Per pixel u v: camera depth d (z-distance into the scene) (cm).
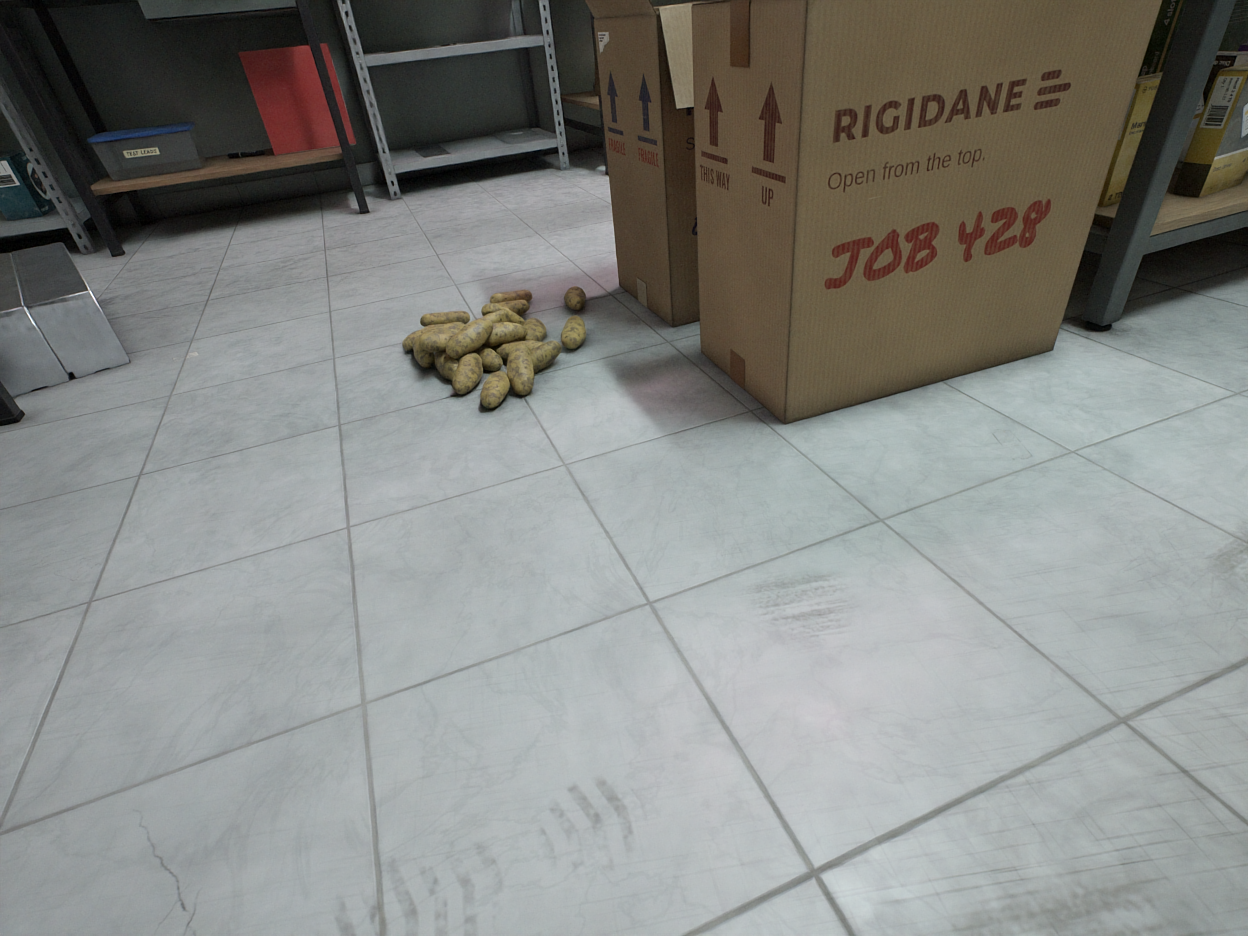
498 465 97.3
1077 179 93.5
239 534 89.2
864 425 97.0
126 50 241.6
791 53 74.5
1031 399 98.6
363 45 265.0
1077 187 94.2
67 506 98.8
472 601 74.9
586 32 290.8
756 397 105.3
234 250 216.2
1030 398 98.9
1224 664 59.7
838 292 90.0
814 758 55.9
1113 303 110.9
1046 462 85.9
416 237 208.4
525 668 66.5
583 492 89.9
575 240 189.1
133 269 207.7
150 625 76.4
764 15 77.3
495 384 111.3
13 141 243.2
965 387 103.2
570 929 47.1
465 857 51.8
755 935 45.8
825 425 98.0
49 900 52.3
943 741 56.1
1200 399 94.5
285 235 226.8
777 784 54.3
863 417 98.8
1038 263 99.2
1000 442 90.4
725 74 88.7
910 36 75.3
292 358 137.5
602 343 129.2
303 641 72.2
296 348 141.8
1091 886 46.5
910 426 95.7
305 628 73.8
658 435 100.0
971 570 71.7
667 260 125.2
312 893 50.7
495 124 295.9
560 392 114.1
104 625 77.1
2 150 243.3
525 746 59.3
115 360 141.8
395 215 236.2
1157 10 84.2
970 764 54.2
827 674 62.6
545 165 288.3
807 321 90.8
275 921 49.4
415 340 128.0
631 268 144.1
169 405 124.3
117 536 91.4
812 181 80.5
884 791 53.1
